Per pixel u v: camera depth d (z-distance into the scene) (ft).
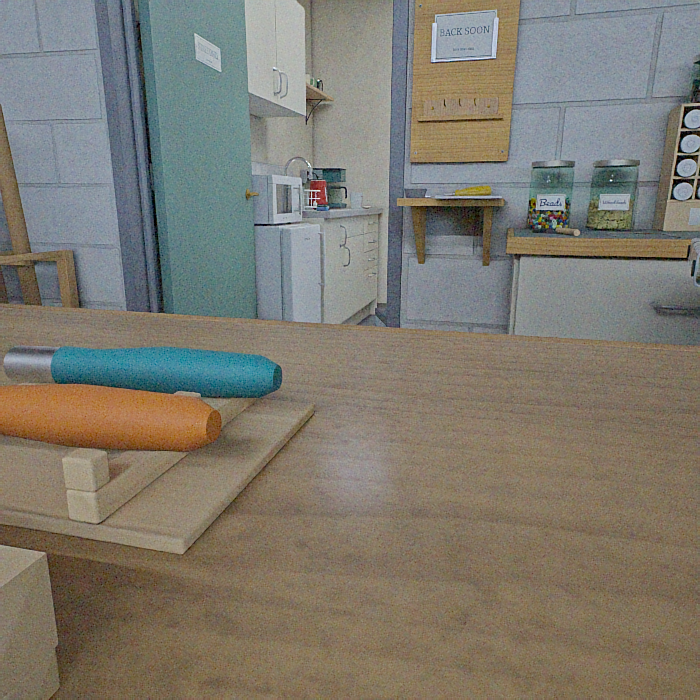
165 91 6.722
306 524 0.452
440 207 5.517
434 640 0.335
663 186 4.818
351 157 15.786
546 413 0.690
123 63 6.195
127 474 0.455
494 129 5.168
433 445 0.598
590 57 4.901
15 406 0.494
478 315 5.673
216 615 0.354
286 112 11.822
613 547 0.426
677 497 0.498
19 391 0.504
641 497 0.497
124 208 6.415
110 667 0.316
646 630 0.345
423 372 0.852
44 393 0.493
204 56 7.625
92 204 6.508
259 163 12.630
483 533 0.441
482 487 0.512
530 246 3.995
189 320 1.211
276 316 10.175
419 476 0.531
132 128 6.402
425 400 0.733
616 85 4.902
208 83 7.794
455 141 5.278
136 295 6.666
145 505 0.455
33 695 0.284
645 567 0.403
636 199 5.076
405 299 5.835
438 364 0.894
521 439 0.615
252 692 0.300
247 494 0.498
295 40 11.465
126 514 0.442
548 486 0.514
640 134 4.943
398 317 5.892
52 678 0.295
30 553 0.284
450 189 5.454
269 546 0.424
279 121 13.617
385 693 0.299
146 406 0.466
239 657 0.322
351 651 0.326
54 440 0.490
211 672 0.312
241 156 9.034
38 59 6.244
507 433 0.630
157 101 6.563
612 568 0.401
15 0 6.149
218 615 0.354
